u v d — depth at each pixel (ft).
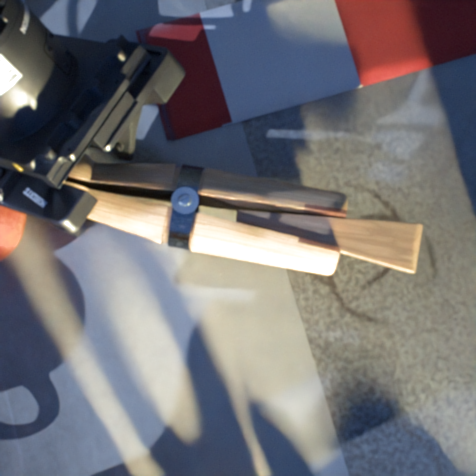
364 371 2.515
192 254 2.552
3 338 2.524
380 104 2.602
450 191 2.574
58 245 2.554
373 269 2.548
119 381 2.511
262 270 2.547
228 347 2.522
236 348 2.522
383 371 2.515
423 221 2.564
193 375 2.513
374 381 2.512
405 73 2.606
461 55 2.611
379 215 2.565
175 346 2.522
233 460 2.487
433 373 2.516
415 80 2.610
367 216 2.560
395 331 2.528
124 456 2.488
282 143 2.588
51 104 2.085
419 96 2.605
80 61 2.143
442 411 2.504
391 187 2.575
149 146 2.587
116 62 2.115
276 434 2.496
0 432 2.495
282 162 2.581
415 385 2.512
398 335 2.527
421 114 2.599
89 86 2.088
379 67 2.606
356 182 2.576
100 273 2.545
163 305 2.535
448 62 2.616
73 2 2.634
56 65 2.083
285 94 2.597
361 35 2.617
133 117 2.104
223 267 2.548
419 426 2.498
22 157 2.077
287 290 2.541
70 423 2.498
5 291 2.539
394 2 2.628
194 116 2.591
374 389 2.509
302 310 2.534
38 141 2.078
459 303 2.538
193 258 2.550
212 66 2.607
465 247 2.556
